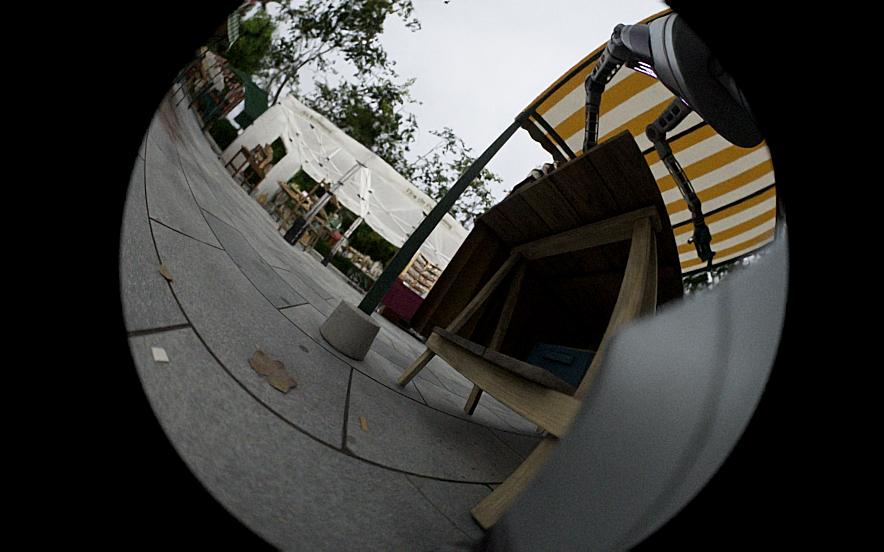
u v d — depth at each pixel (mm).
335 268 9140
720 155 443
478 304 802
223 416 71
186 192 247
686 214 1131
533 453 195
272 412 153
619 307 298
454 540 81
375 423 323
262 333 300
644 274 298
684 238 1289
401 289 3733
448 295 897
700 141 570
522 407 267
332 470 134
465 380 1982
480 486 241
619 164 382
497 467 349
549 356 690
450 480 237
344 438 219
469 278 954
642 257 326
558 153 1614
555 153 1592
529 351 1032
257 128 2446
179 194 190
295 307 625
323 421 223
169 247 108
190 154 372
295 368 303
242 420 94
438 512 136
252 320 300
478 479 267
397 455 252
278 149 17830
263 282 535
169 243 110
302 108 2697
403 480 188
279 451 102
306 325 565
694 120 498
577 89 1062
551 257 889
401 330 3568
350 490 116
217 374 109
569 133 1428
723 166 469
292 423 166
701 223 498
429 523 108
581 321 1211
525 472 172
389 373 740
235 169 2210
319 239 9618
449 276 920
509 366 314
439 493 186
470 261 954
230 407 92
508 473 328
